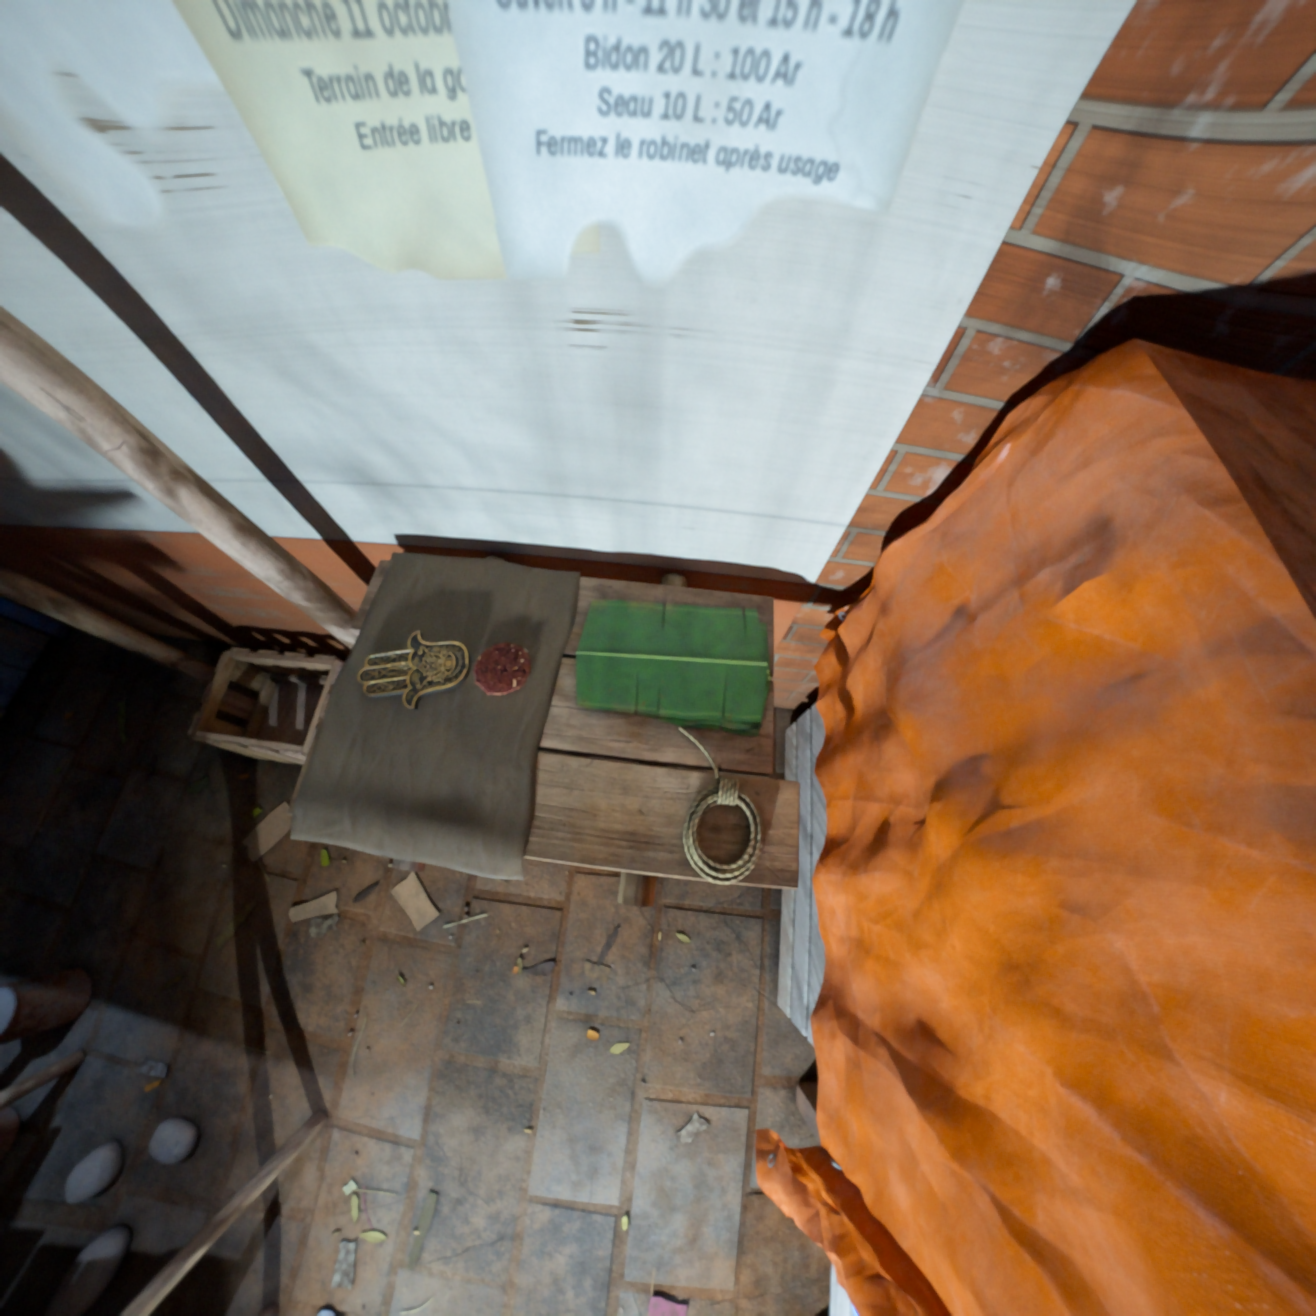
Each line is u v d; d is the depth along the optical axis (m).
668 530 0.716
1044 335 0.365
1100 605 0.295
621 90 0.256
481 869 0.579
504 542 0.793
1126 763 0.263
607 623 0.709
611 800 0.610
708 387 0.481
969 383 0.426
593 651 0.687
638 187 0.314
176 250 0.358
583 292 0.399
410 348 0.464
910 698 0.488
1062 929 0.280
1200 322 0.316
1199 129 0.228
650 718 0.659
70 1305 0.769
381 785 0.609
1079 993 0.260
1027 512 0.389
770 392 0.477
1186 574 0.241
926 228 0.311
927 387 0.440
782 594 0.841
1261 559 0.208
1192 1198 0.178
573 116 0.272
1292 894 0.171
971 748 0.417
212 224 0.338
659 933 1.176
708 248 0.354
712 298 0.393
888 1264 0.346
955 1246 0.280
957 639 0.453
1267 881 0.180
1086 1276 0.208
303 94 0.260
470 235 0.354
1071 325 0.350
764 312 0.399
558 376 0.487
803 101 0.251
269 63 0.246
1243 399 0.270
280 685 1.432
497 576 0.751
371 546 0.838
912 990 0.452
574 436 0.564
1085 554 0.317
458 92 0.260
